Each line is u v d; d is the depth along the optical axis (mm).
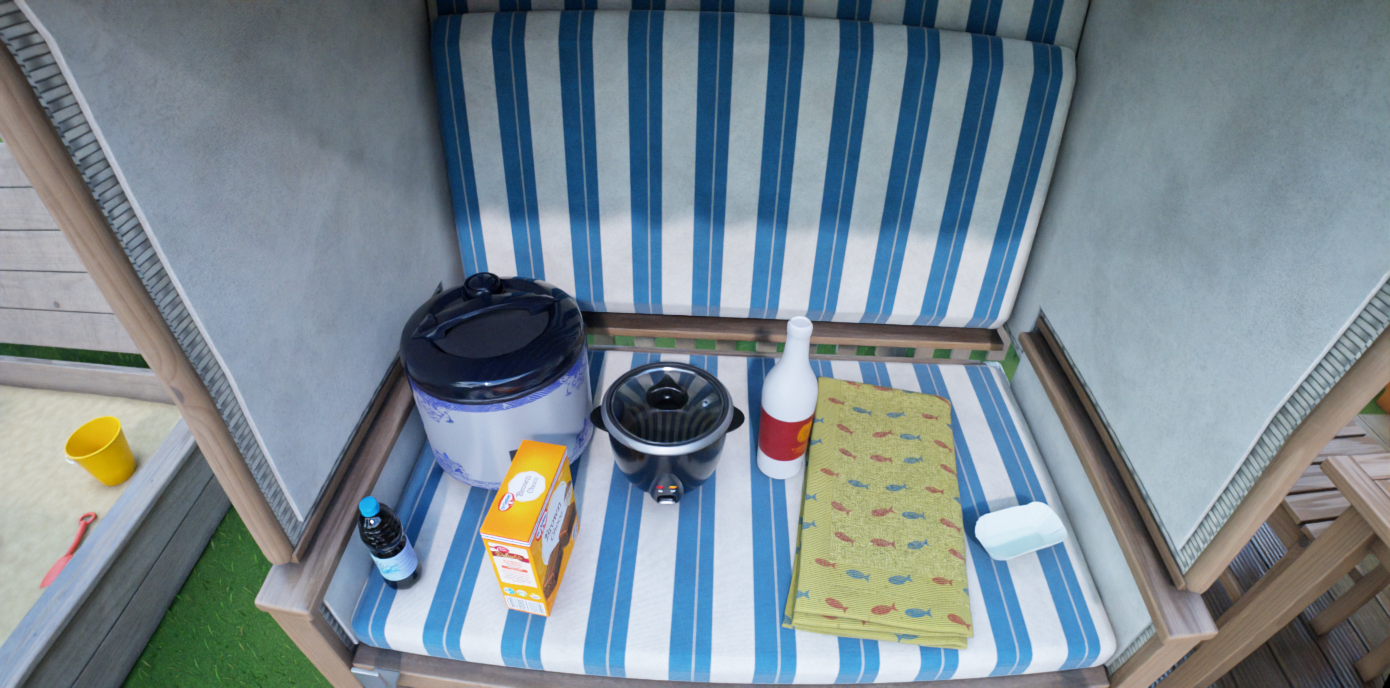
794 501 990
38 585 1130
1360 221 469
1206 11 659
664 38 968
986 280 1178
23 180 1376
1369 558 1368
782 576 882
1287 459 552
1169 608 686
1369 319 465
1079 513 936
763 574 885
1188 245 722
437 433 907
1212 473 655
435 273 1133
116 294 458
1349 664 1142
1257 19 579
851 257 1166
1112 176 898
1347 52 473
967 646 786
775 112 1026
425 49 1009
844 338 1282
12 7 335
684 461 904
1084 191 982
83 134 404
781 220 1132
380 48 859
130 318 475
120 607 1107
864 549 895
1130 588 776
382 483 926
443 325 881
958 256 1154
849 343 1289
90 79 396
